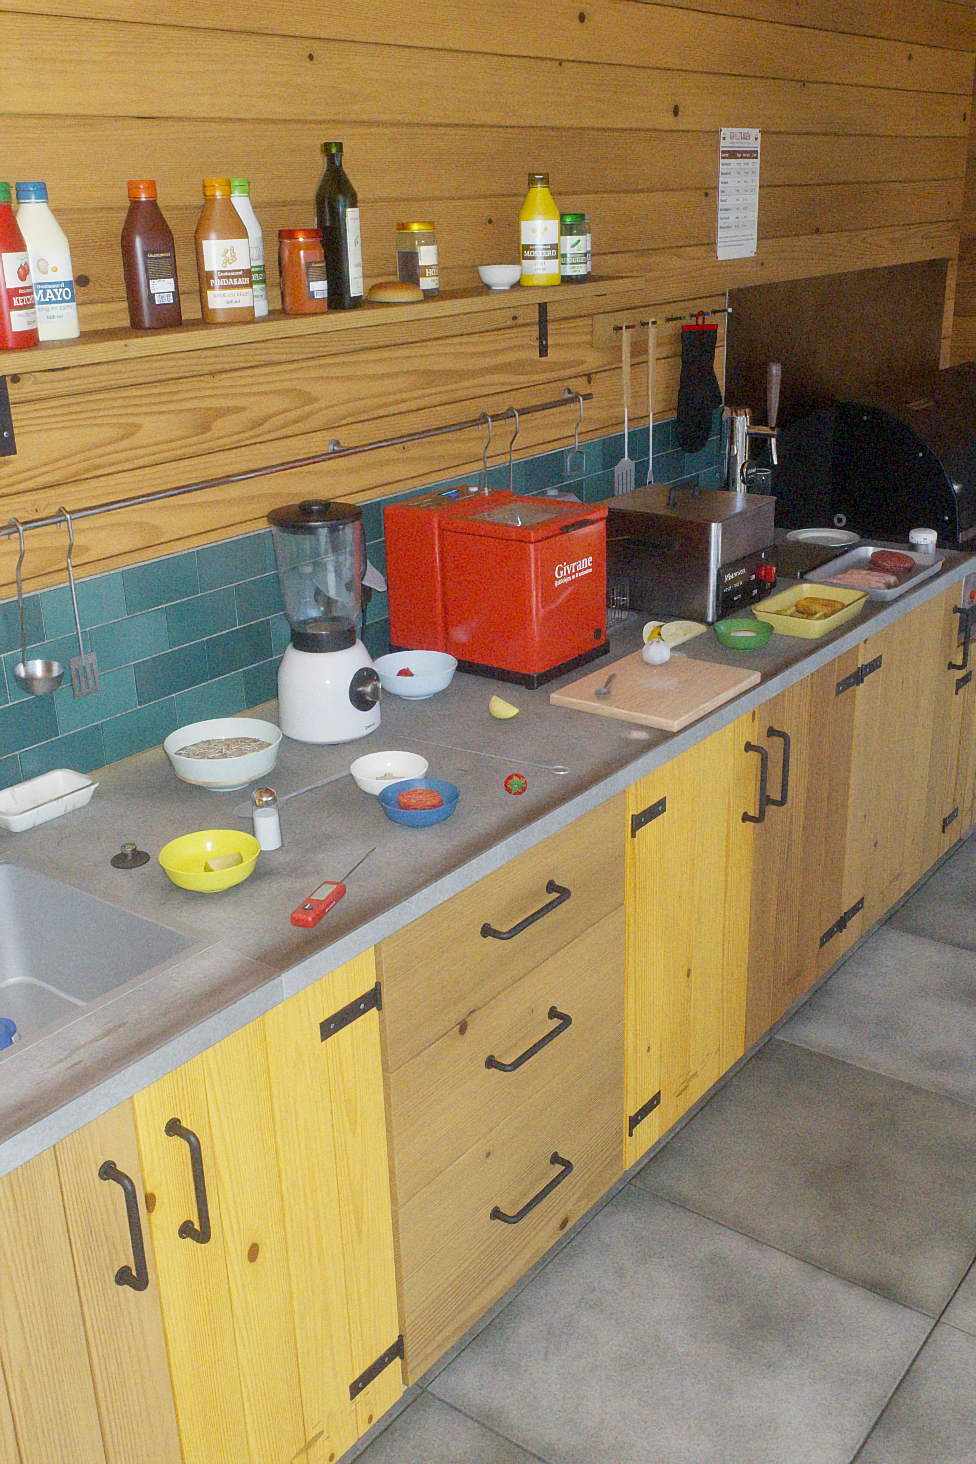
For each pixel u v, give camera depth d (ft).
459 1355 7.503
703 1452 6.892
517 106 8.957
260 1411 5.915
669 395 11.137
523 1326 7.681
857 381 13.902
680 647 8.932
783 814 9.103
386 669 8.312
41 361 5.933
